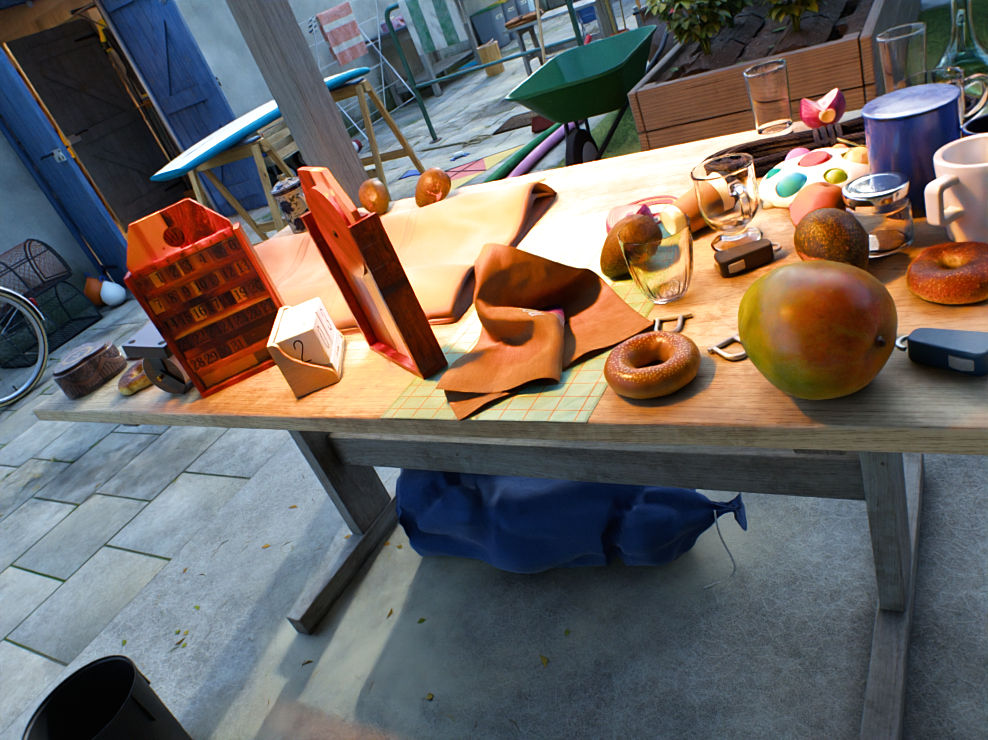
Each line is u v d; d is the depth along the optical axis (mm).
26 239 5250
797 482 1237
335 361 1096
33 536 2736
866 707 1125
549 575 1668
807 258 821
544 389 861
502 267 957
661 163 1373
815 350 610
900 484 1177
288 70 2155
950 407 614
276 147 6928
